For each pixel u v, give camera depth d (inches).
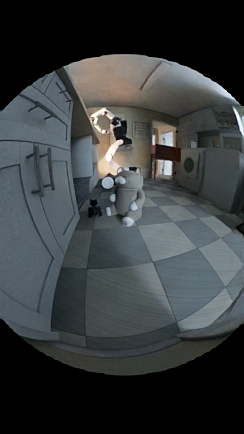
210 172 44.23
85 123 24.85
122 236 23.52
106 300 10.56
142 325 7.00
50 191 11.28
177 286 11.76
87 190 44.75
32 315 2.38
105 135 87.13
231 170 27.79
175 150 81.78
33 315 2.49
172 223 28.05
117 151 98.71
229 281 8.44
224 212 35.02
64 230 15.36
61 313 7.14
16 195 5.02
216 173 39.56
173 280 12.89
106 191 58.84
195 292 9.86
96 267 15.79
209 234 22.11
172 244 20.49
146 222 28.81
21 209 5.79
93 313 8.46
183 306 8.41
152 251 19.15
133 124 82.24
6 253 3.21
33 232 7.41
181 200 46.54
